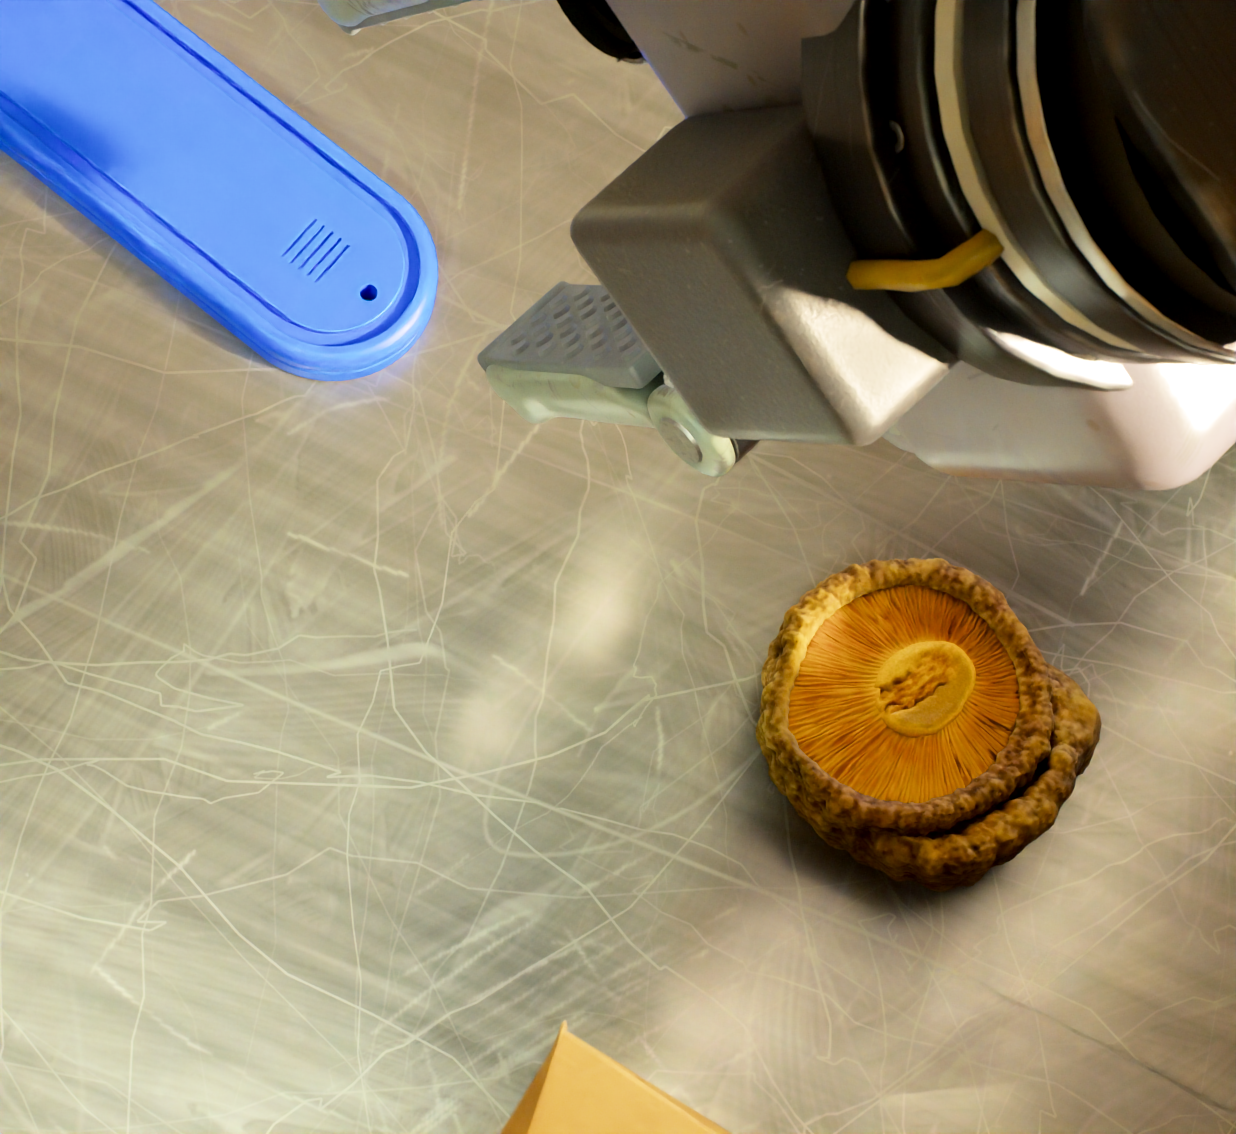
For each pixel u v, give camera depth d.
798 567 0.590
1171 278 0.341
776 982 0.568
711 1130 0.350
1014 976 0.572
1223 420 0.377
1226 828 0.583
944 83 0.348
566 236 0.604
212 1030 0.557
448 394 0.593
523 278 0.601
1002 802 0.560
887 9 0.355
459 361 0.595
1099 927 0.575
